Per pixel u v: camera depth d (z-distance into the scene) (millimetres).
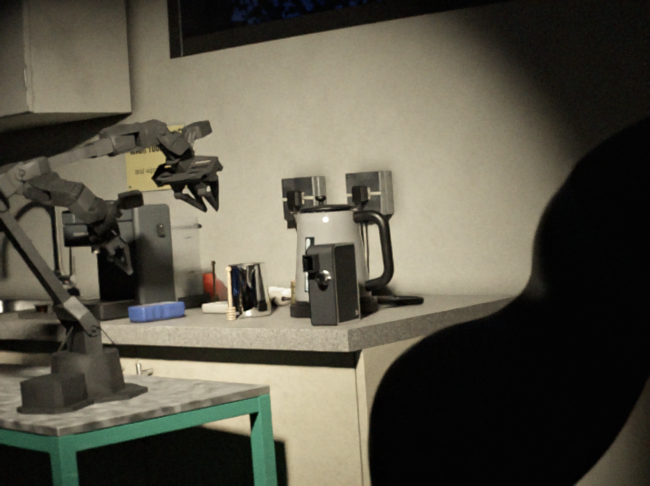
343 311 2409
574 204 912
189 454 2646
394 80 2983
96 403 2226
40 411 2133
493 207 2836
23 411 2142
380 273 3048
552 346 1028
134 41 3536
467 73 2854
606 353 956
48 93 3312
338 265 2399
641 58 2579
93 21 3436
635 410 2643
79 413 2126
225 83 3325
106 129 2380
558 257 922
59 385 2138
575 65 2679
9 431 2095
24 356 2983
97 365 2269
